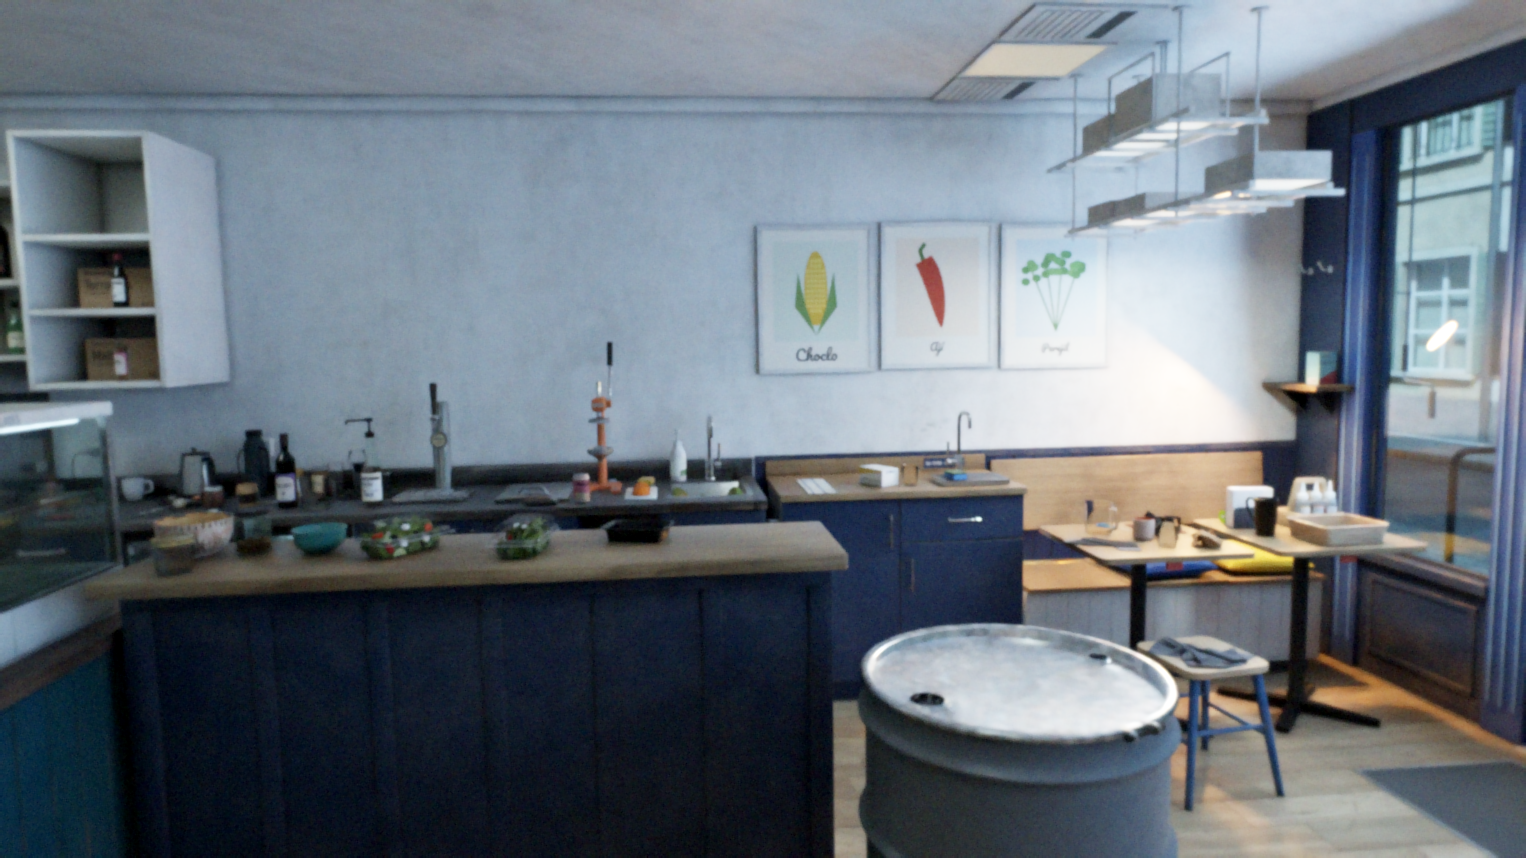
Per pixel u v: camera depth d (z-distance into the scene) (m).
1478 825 2.865
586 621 2.252
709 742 2.302
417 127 4.038
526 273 4.137
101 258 3.924
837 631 3.861
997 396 4.390
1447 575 3.677
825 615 2.300
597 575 2.133
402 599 2.199
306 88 3.850
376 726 2.221
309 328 4.072
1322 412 4.355
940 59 3.606
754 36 3.290
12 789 1.859
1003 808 1.630
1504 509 3.431
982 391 4.381
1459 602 3.661
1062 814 1.615
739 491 3.802
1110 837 1.635
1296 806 3.006
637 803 2.305
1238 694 3.887
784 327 4.253
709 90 3.995
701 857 2.334
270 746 2.202
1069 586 3.996
